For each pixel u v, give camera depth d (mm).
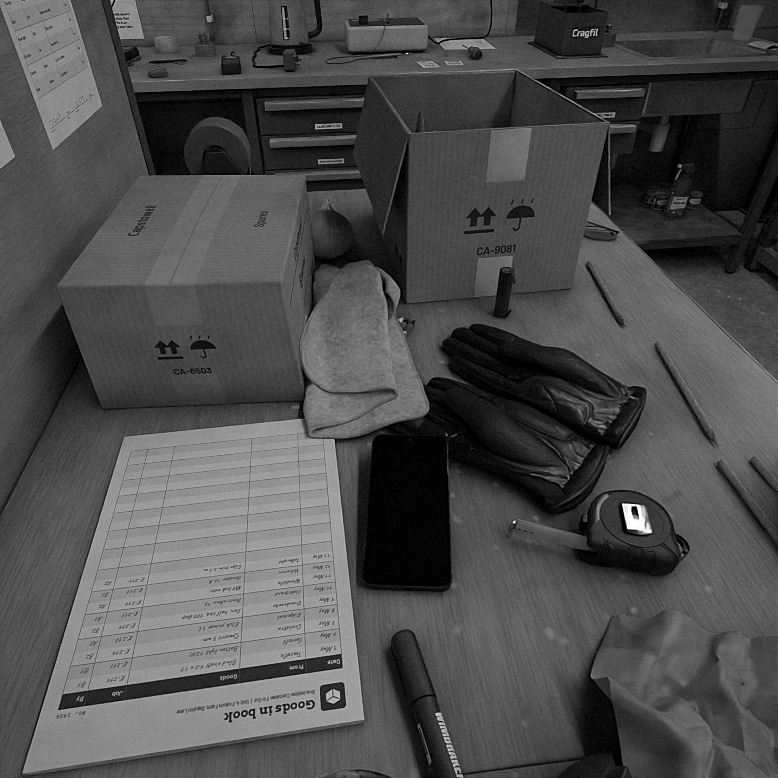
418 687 369
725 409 602
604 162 703
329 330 688
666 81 2114
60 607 434
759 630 415
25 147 601
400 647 391
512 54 2222
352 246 915
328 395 612
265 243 594
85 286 522
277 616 421
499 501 510
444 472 509
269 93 1999
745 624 419
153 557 462
